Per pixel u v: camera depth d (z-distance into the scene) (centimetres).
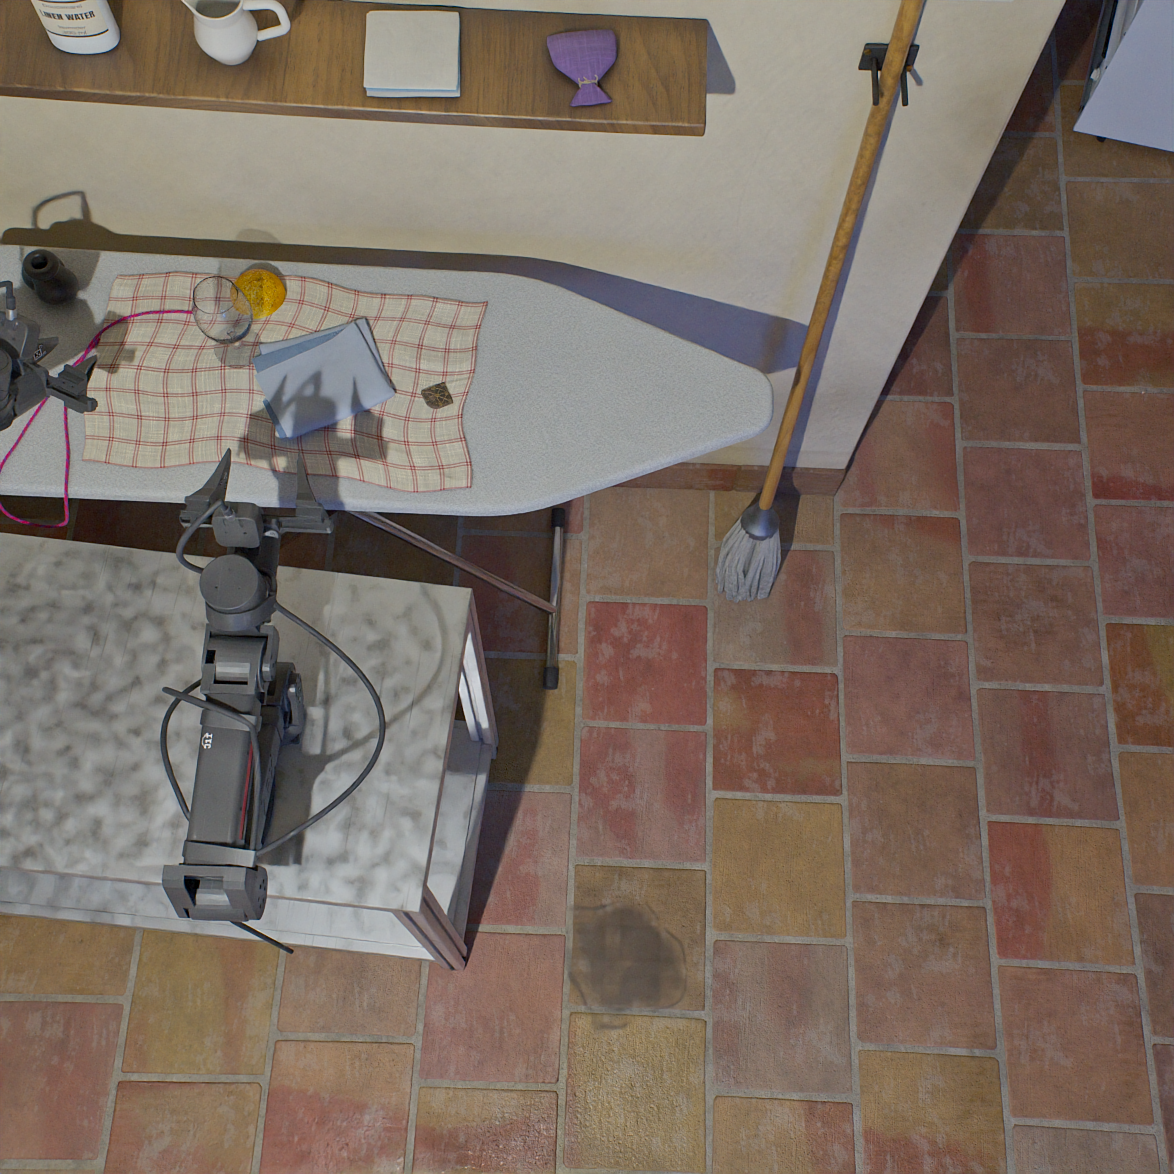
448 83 156.7
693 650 271.9
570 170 189.2
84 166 193.7
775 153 184.5
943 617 275.4
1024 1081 245.7
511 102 157.6
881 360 234.1
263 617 151.1
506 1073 244.1
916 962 252.1
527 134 182.6
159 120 183.7
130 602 181.9
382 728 150.4
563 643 271.9
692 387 193.0
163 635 180.4
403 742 176.1
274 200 198.6
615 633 272.8
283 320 195.1
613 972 250.1
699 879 256.4
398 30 159.0
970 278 302.8
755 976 250.6
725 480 278.9
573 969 250.4
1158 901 257.1
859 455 287.5
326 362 192.0
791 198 193.3
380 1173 238.4
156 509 280.0
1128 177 312.5
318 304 196.0
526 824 259.3
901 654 272.5
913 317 221.3
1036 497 285.0
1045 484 286.0
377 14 159.7
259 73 158.1
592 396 192.2
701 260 208.1
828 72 170.2
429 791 173.9
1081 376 294.9
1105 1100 245.1
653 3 160.7
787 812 261.0
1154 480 286.7
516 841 258.1
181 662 179.2
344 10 161.4
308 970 249.5
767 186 191.0
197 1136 239.9
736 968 251.1
